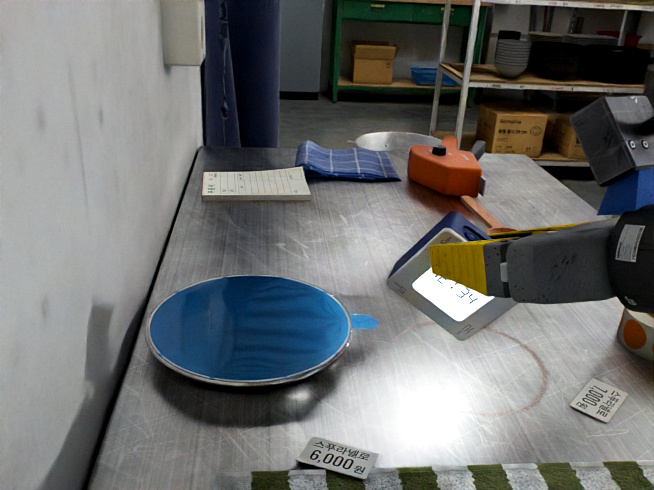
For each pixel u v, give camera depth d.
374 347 0.566
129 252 0.552
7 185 0.287
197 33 0.719
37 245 0.326
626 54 3.526
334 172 0.986
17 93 0.298
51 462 0.352
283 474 0.417
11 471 0.295
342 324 0.557
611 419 0.493
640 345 0.572
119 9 0.505
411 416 0.483
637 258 0.312
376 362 0.545
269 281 0.622
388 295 0.654
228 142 1.328
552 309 0.646
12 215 0.293
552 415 0.493
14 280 0.297
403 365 0.543
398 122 4.946
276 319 0.558
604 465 0.440
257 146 1.371
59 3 0.358
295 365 0.497
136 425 0.458
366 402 0.496
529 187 0.997
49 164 0.343
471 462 0.442
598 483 0.425
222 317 0.556
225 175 0.944
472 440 0.463
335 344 0.528
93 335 0.437
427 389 0.515
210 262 0.701
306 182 0.933
